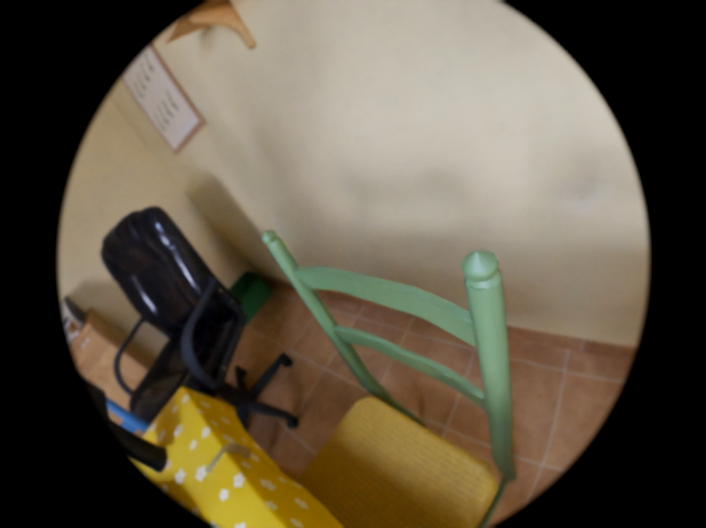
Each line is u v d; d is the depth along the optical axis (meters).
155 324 1.168
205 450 0.371
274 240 0.424
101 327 1.317
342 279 0.378
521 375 0.885
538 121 0.459
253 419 1.296
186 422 0.436
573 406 0.727
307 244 1.373
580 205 0.522
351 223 1.032
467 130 0.552
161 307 1.141
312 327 1.610
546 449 0.685
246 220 1.578
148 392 0.934
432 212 0.777
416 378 1.075
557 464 0.632
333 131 0.750
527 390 0.840
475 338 0.230
